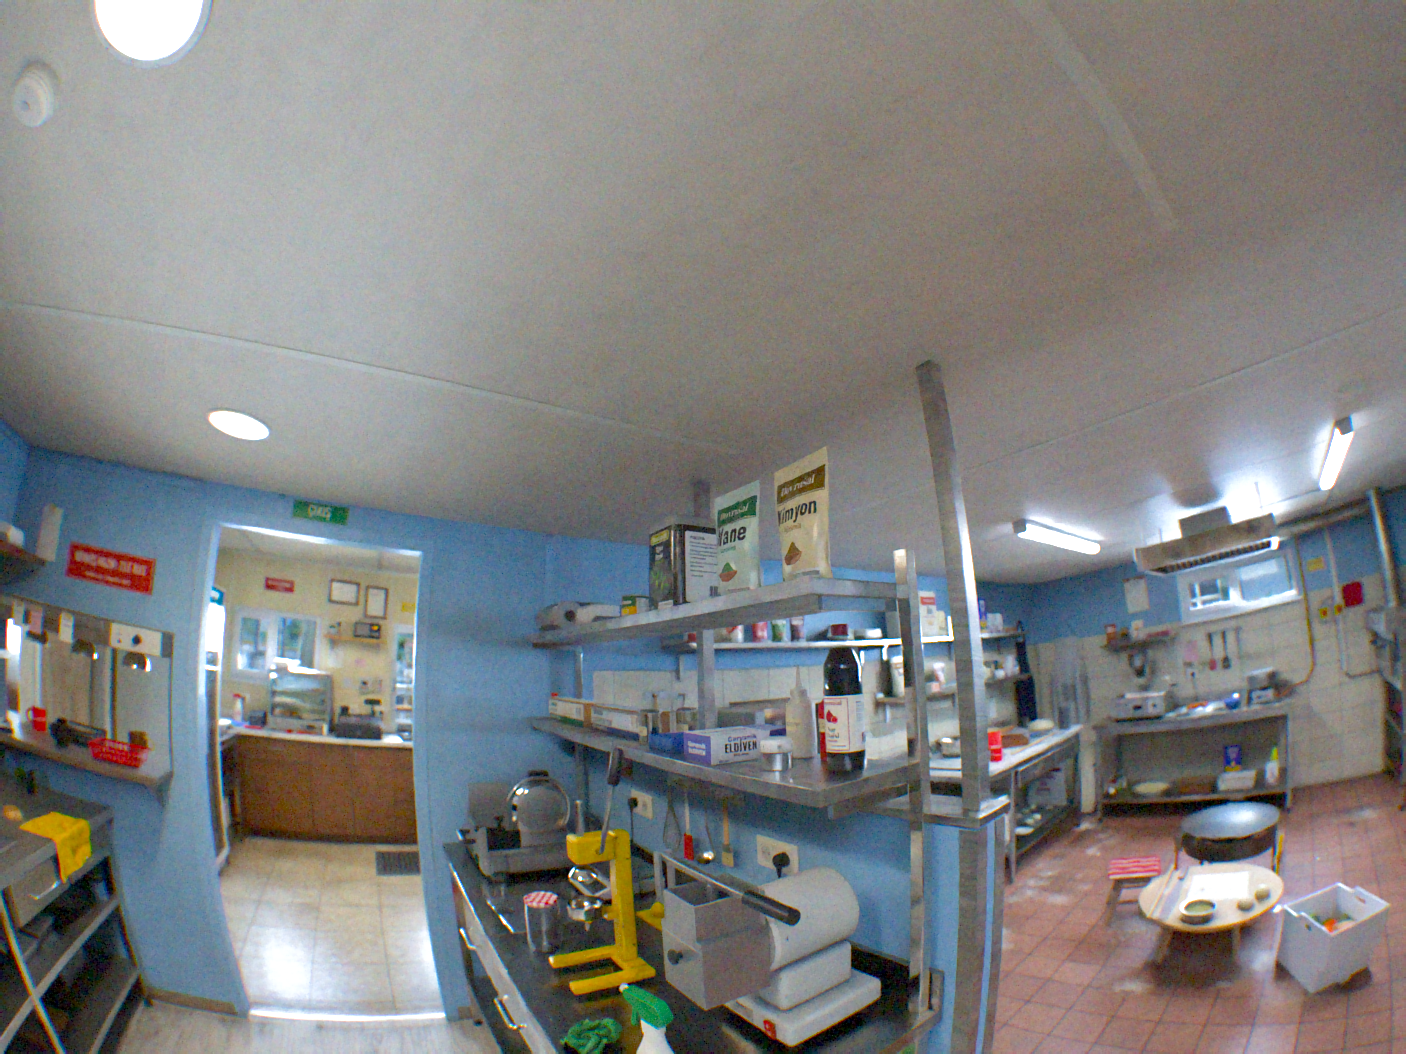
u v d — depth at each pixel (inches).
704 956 26.54
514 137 21.75
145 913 31.89
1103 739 164.00
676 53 18.51
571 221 27.89
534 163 23.54
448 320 35.20
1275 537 75.53
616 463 63.88
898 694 129.15
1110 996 53.03
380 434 51.67
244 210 20.87
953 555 39.56
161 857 38.22
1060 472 72.41
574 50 17.74
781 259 32.23
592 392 47.35
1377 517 88.59
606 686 92.83
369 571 174.92
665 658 101.39
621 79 19.54
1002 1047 49.29
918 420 55.41
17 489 33.10
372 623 167.59
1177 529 118.24
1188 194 23.35
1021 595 195.29
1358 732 89.30
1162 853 100.49
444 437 53.86
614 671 94.55
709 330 39.42
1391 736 78.61
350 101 17.19
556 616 74.96
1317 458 67.51
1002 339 40.65
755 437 58.48
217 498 59.64
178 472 54.80
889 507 86.19
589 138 22.55
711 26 17.32
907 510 88.33
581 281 33.06
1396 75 8.38
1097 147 21.81
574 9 15.81
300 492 66.97
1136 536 122.57
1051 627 190.47
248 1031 32.26
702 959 26.41
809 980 29.73
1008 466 69.49
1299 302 30.29
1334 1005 21.80
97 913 22.00
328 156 19.75
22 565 31.10
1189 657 145.04
